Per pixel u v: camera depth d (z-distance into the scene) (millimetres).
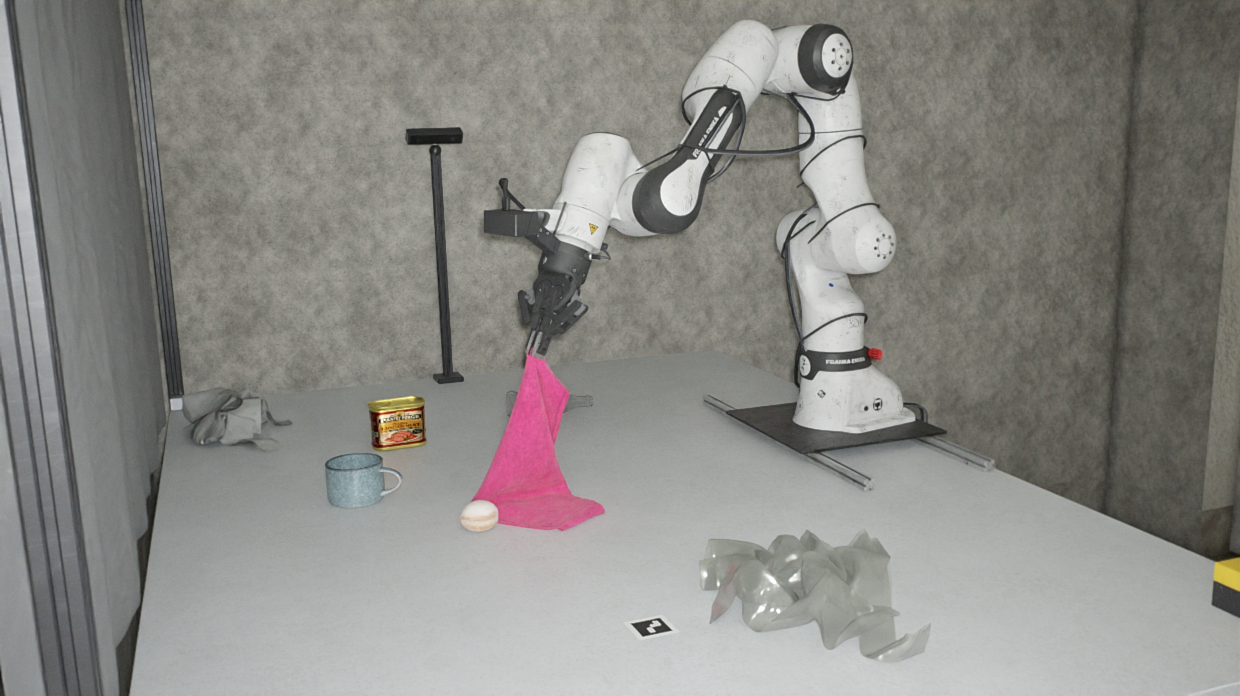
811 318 1945
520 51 2749
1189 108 3256
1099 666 1146
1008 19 3238
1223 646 1182
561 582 1392
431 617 1302
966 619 1261
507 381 2506
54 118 1141
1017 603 1299
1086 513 1586
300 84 2581
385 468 1696
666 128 2923
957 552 1456
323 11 2570
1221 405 3298
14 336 664
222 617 1316
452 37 2685
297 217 2633
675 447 1961
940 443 1881
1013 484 1718
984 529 1534
